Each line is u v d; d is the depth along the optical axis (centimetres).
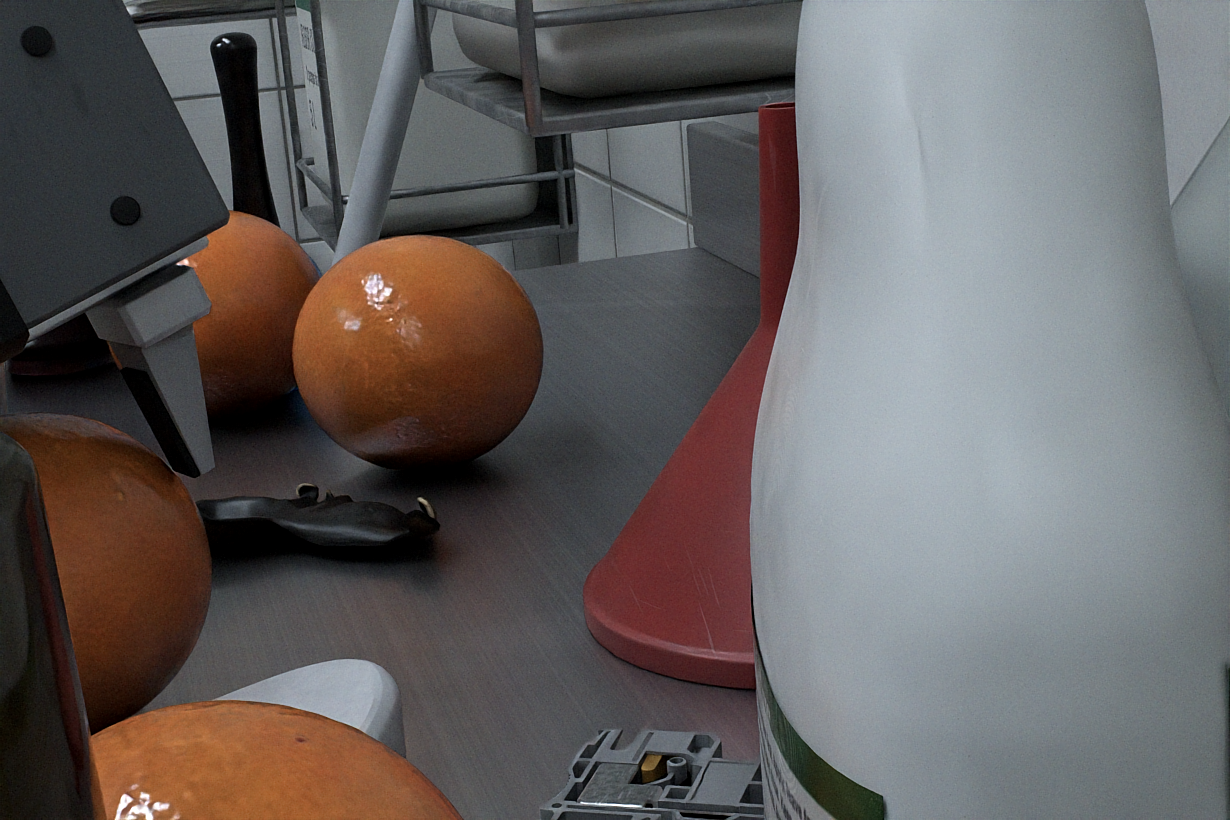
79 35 40.7
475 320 60.2
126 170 41.4
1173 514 20.0
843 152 21.8
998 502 20.0
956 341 20.5
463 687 46.5
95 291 41.3
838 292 22.0
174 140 41.8
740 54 69.5
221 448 68.3
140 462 44.1
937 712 20.2
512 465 63.5
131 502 43.0
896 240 21.0
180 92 188.0
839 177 21.9
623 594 47.8
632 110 67.7
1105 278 20.5
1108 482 20.0
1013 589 19.8
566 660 47.6
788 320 24.6
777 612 23.0
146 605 42.7
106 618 42.1
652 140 108.2
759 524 24.4
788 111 46.3
